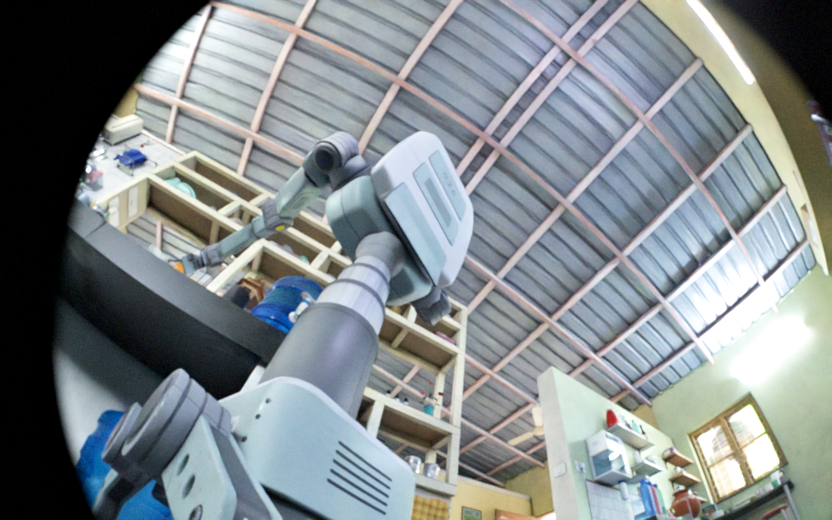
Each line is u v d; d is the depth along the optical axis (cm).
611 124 264.7
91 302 70.4
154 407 15.7
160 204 149.8
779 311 319.0
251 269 184.0
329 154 70.6
